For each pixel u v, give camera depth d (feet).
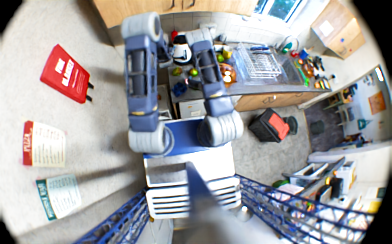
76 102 1.519
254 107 5.165
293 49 3.536
